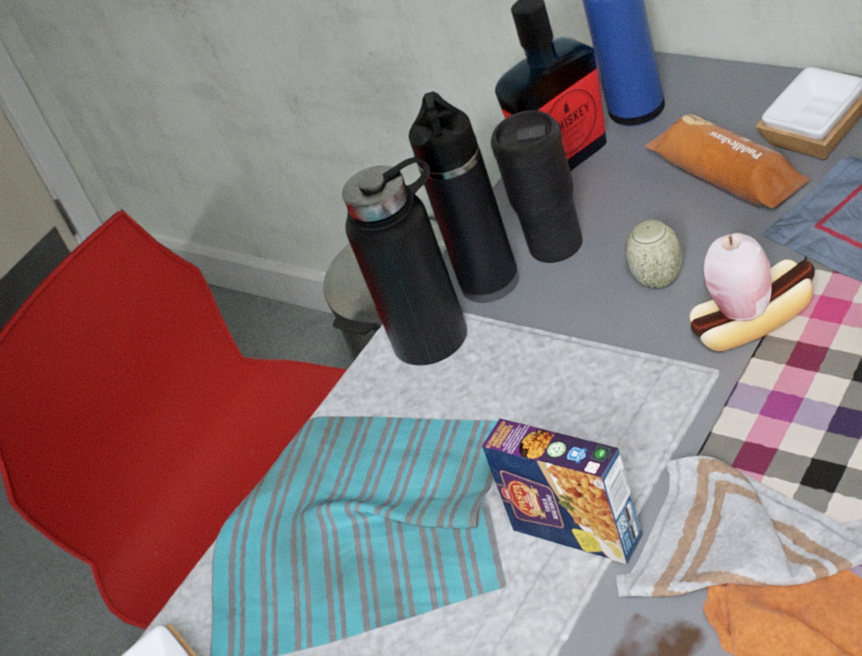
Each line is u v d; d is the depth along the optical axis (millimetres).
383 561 1484
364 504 1517
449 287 1650
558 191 1698
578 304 1705
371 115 2478
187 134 2795
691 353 1605
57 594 2566
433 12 2232
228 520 1579
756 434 1497
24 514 1800
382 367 1697
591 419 1562
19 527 2710
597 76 1855
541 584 1419
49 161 2934
